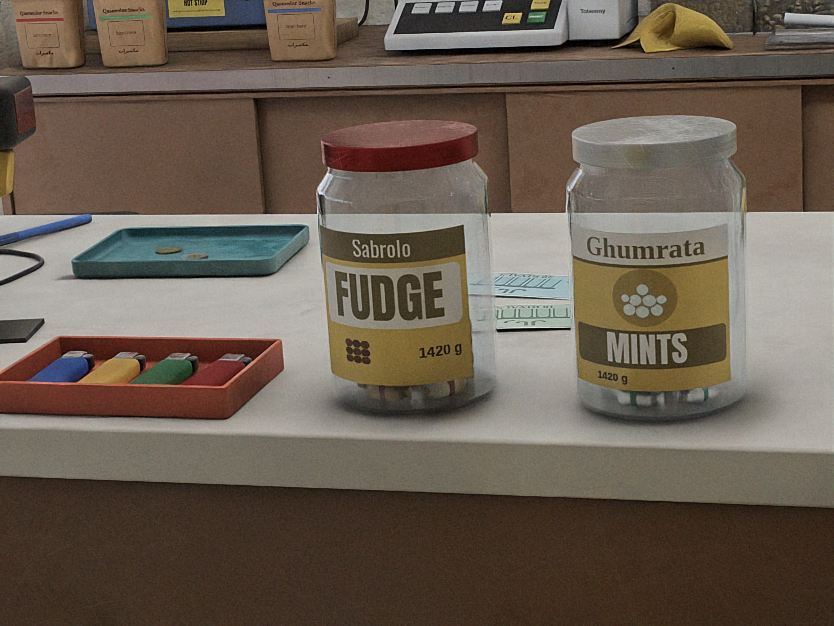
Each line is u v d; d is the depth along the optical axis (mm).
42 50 3333
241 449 1165
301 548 1186
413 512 1158
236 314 1440
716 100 2999
